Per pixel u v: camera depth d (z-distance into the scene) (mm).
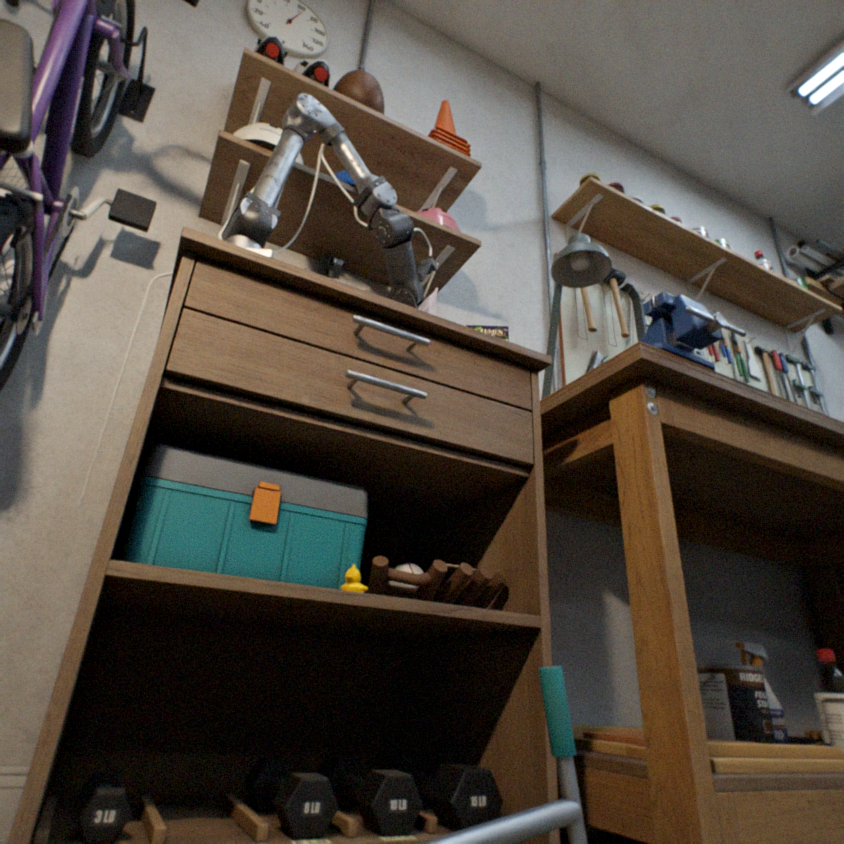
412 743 1197
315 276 950
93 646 1057
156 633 1110
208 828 787
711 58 2433
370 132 1611
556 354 1941
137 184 1478
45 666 1032
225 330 872
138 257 1405
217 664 1138
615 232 2311
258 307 913
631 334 2190
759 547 1978
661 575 966
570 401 1234
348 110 1553
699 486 1662
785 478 1569
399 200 1828
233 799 886
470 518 1214
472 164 1689
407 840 788
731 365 2436
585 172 2508
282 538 890
